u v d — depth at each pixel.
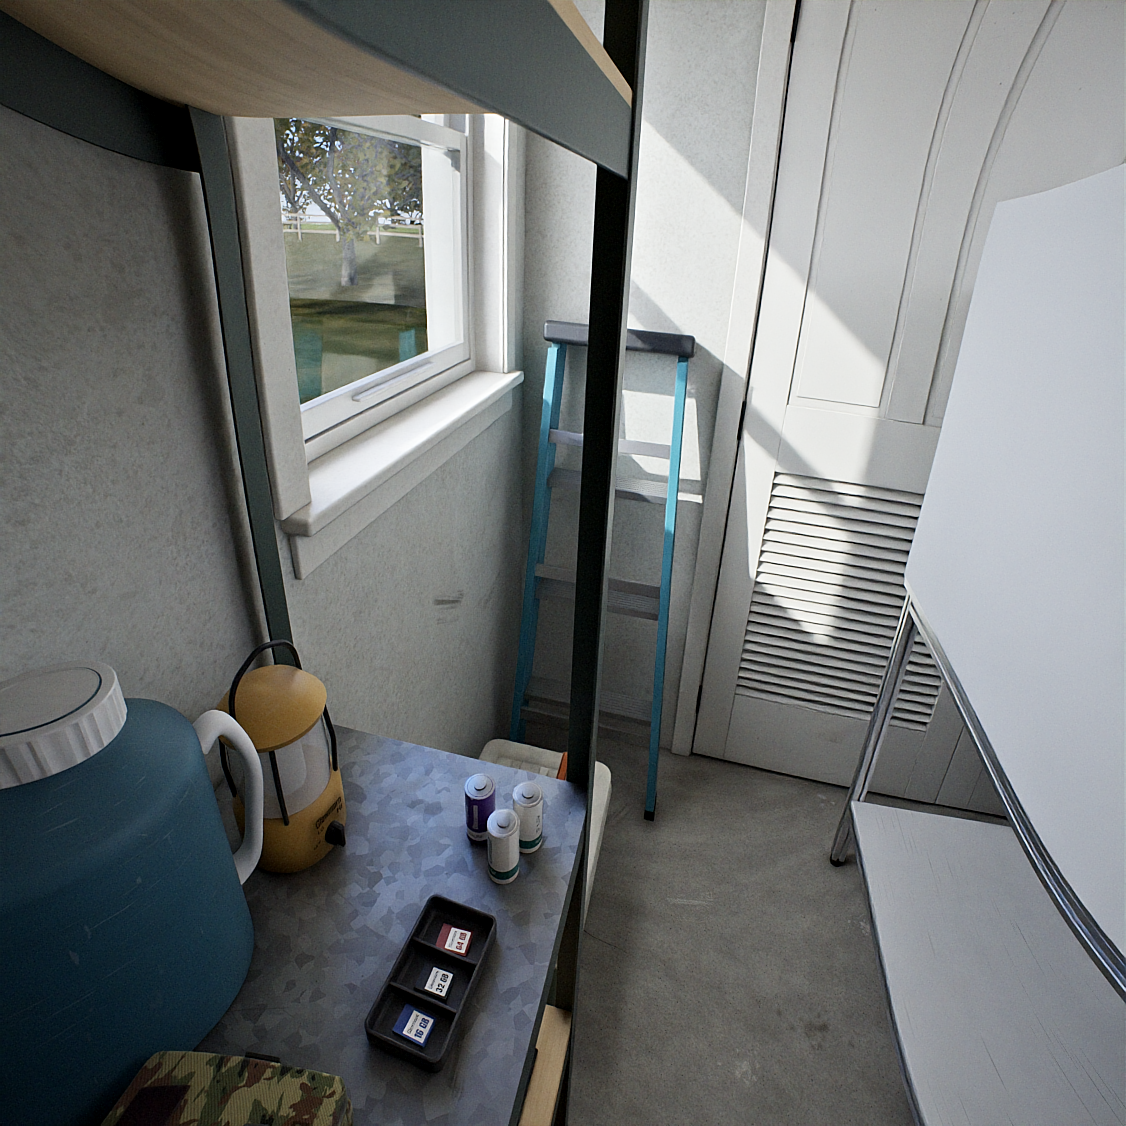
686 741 2.073
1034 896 1.415
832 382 1.560
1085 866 0.720
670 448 1.553
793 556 1.777
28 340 0.455
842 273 1.459
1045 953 1.305
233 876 0.509
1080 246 0.872
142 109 0.507
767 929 1.587
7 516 0.454
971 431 1.147
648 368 1.654
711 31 1.329
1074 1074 1.145
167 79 0.437
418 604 1.231
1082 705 0.746
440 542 1.301
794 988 1.453
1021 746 0.863
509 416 1.663
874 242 1.416
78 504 0.498
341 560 0.934
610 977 1.462
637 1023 1.373
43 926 0.371
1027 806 0.829
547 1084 0.837
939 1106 1.058
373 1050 0.484
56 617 0.492
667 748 2.125
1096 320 0.813
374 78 0.362
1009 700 0.912
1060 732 0.780
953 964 1.264
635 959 1.504
